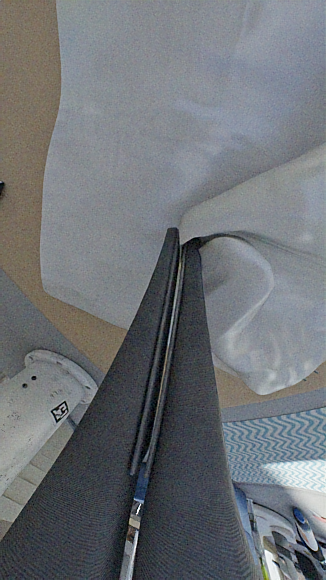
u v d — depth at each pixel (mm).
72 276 139
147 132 72
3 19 88
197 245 57
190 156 77
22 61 93
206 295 65
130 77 60
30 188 139
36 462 1146
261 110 60
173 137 72
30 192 141
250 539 281
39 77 94
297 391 156
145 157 81
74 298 150
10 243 174
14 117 111
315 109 59
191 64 53
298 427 179
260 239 63
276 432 193
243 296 58
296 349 101
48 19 82
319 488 239
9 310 228
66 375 229
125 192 96
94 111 72
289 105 58
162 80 57
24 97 102
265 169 80
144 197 95
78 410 315
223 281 59
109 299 139
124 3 52
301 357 101
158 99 62
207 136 70
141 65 57
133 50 55
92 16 56
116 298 136
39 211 147
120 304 137
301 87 55
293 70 52
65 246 128
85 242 124
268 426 191
